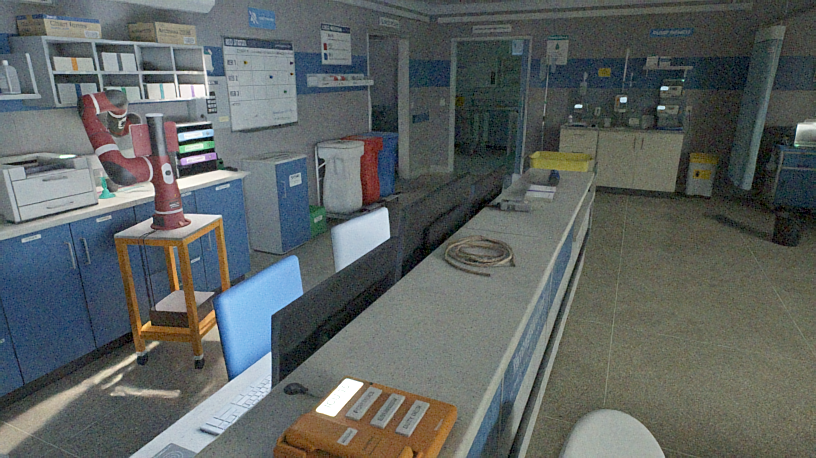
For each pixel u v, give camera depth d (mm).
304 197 4642
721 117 6535
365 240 2266
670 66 6405
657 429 2321
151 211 3013
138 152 2556
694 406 2482
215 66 3984
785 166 5840
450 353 928
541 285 1243
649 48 6653
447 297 1160
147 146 2590
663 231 5228
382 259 1286
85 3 3010
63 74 2935
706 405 2489
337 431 645
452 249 1476
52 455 2164
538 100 7428
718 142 6627
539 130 7543
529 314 1115
